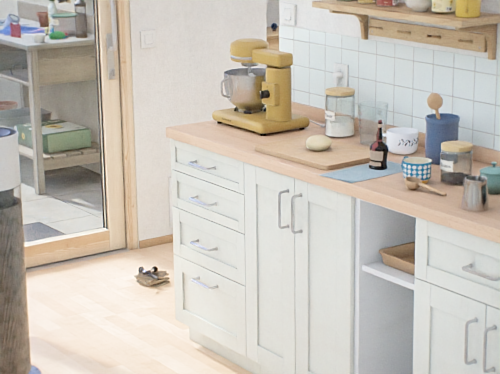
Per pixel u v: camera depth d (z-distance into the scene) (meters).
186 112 6.392
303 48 5.013
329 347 4.298
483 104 4.255
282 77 4.710
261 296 4.591
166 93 6.301
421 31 4.425
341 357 4.238
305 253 4.312
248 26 6.504
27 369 4.738
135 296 5.696
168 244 6.456
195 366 4.906
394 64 4.587
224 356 4.977
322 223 4.220
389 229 4.159
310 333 4.376
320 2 4.549
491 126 4.240
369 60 4.697
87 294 5.732
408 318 4.294
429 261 3.812
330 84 4.908
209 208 4.788
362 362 4.211
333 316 4.251
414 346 3.920
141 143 6.276
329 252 4.213
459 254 3.700
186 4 6.263
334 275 4.211
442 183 4.015
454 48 4.331
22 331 4.679
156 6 6.168
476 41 4.217
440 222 3.703
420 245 3.822
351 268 4.124
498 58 4.173
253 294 4.617
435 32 4.369
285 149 4.428
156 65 6.235
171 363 4.939
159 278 5.827
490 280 3.613
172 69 6.292
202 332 4.959
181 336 5.214
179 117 6.374
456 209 3.720
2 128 4.639
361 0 4.481
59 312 5.510
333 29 4.848
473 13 4.054
